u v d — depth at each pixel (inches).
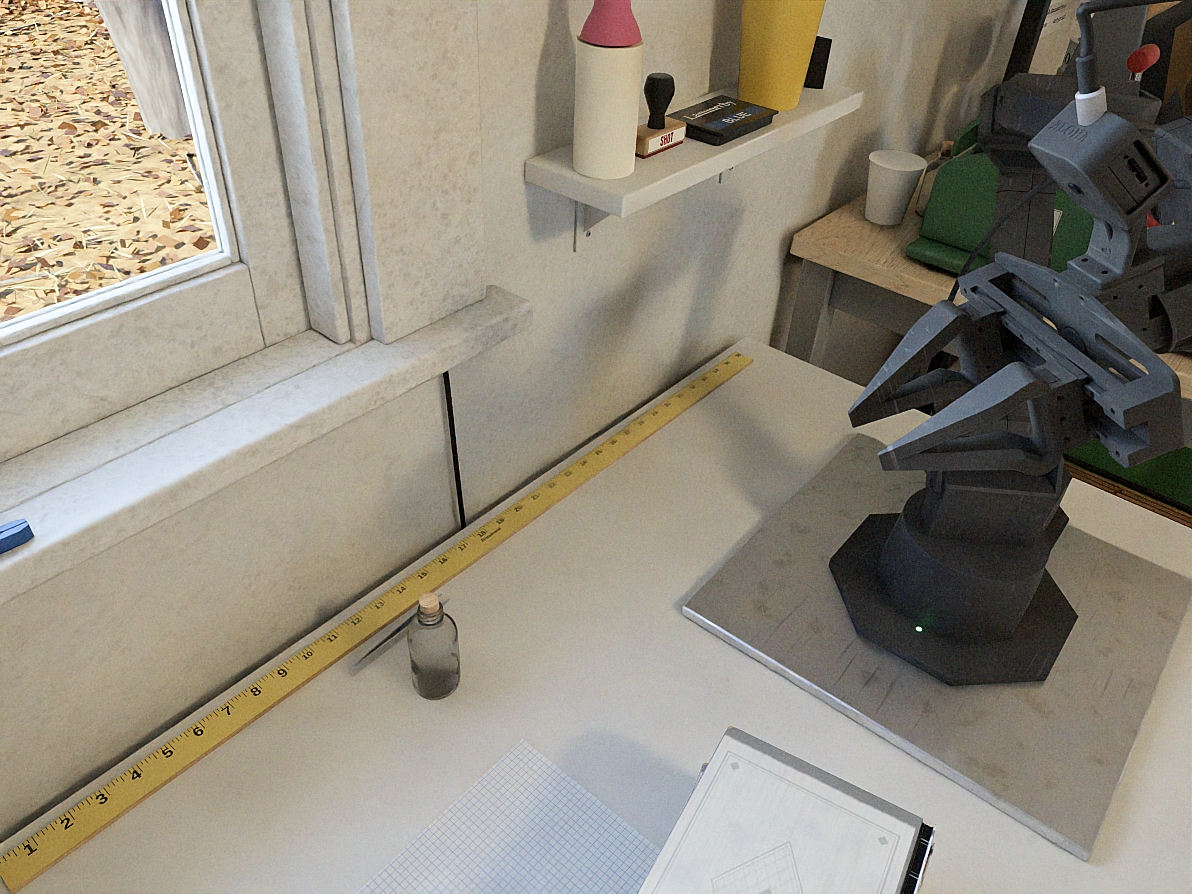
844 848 21.62
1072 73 45.76
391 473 32.18
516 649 31.02
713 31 35.59
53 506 21.93
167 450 23.78
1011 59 60.22
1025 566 29.93
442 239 28.11
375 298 27.38
